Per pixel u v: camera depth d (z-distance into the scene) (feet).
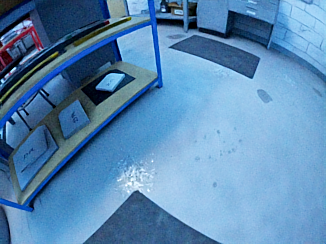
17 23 1.777
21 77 1.114
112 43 2.979
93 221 1.498
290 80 2.869
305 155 1.526
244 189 1.544
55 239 1.232
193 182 1.754
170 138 2.229
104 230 1.396
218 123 2.289
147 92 2.967
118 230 1.398
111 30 1.570
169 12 6.015
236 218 1.318
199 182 1.740
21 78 1.071
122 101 2.408
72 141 1.997
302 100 2.333
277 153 1.737
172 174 1.867
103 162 2.083
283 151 1.725
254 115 2.286
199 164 1.903
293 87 2.667
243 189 1.548
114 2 7.505
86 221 1.492
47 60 1.239
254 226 1.163
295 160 1.551
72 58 1.288
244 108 2.419
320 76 2.902
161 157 2.047
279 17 3.069
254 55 3.739
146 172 1.927
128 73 2.950
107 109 2.333
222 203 1.498
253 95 2.609
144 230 1.389
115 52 3.201
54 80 4.136
